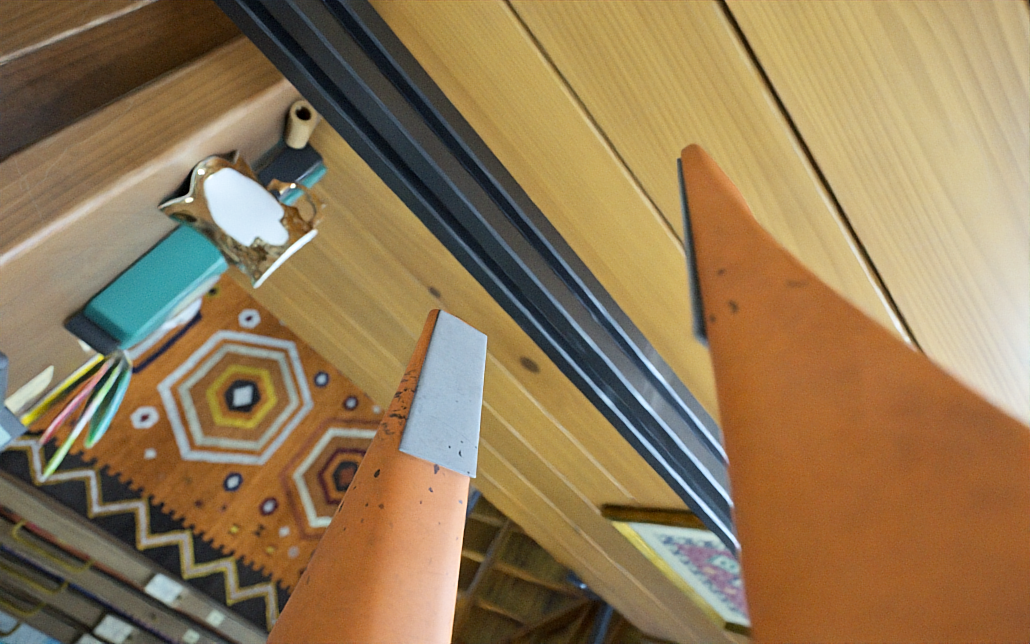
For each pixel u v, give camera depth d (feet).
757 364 0.191
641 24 1.065
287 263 2.592
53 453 5.208
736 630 3.210
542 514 3.515
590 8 1.088
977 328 1.199
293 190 1.629
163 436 5.802
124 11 0.995
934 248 1.116
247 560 6.069
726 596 2.979
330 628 0.312
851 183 1.099
